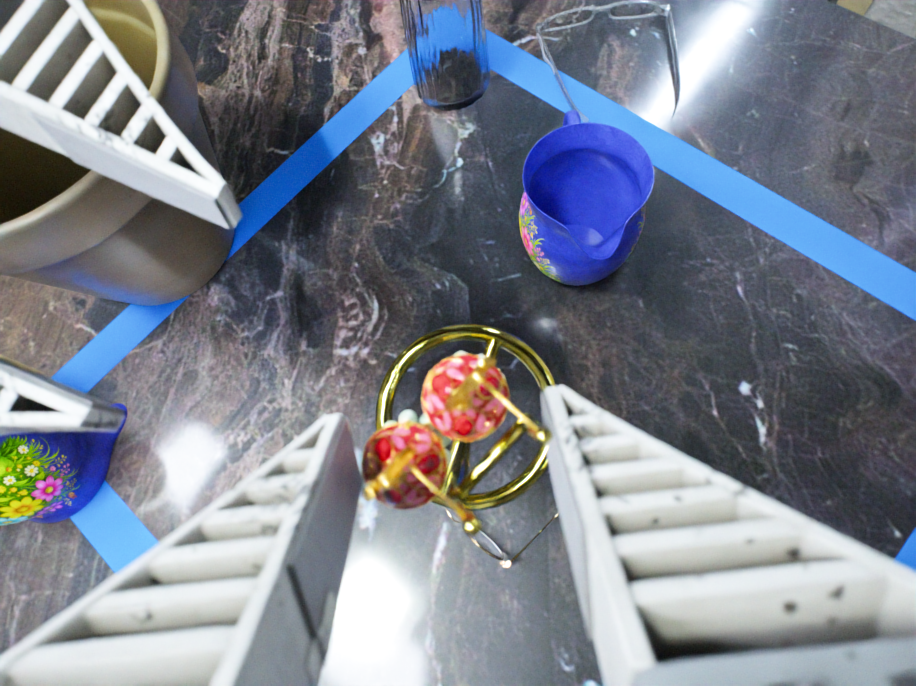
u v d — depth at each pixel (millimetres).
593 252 408
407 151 604
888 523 438
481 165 588
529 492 473
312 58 663
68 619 80
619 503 86
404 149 605
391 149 607
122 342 560
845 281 506
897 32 591
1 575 494
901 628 68
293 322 549
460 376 130
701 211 544
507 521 467
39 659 74
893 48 585
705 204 546
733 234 533
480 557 459
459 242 560
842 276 508
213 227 520
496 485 477
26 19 134
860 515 442
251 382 532
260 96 651
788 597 69
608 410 489
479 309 533
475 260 551
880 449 456
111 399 541
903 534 434
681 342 503
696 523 86
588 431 109
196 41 692
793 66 590
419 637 444
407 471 125
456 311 535
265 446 509
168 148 135
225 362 542
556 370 506
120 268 452
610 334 512
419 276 552
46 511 477
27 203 531
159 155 134
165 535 492
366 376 522
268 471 109
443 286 545
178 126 404
